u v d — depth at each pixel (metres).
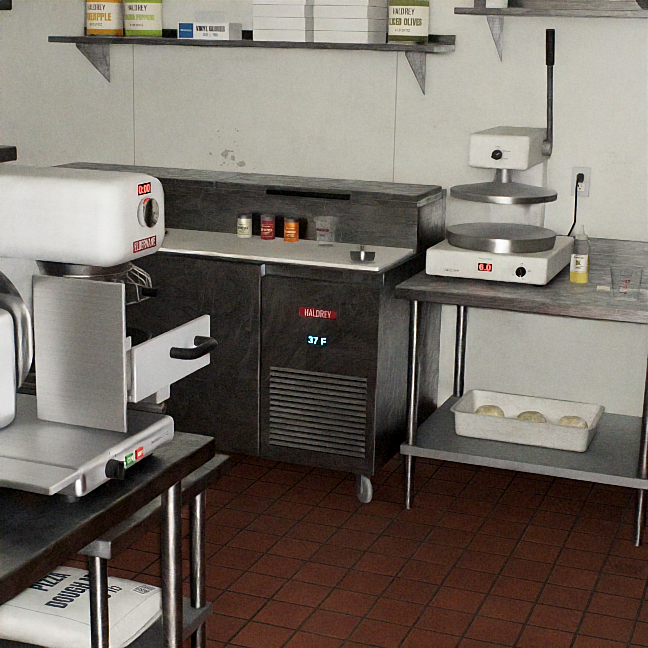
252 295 4.430
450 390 5.146
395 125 4.992
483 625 3.603
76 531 1.993
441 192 4.887
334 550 4.106
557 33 4.681
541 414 4.612
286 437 4.504
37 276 2.206
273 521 4.338
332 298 4.321
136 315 4.626
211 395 4.580
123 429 2.206
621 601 3.773
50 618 3.003
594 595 3.811
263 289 4.412
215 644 3.458
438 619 3.635
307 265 4.325
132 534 2.766
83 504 2.094
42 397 2.257
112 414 2.208
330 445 4.442
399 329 4.517
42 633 2.982
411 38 4.669
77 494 2.062
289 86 5.125
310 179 4.983
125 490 2.162
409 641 3.499
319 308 4.347
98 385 2.206
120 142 5.474
